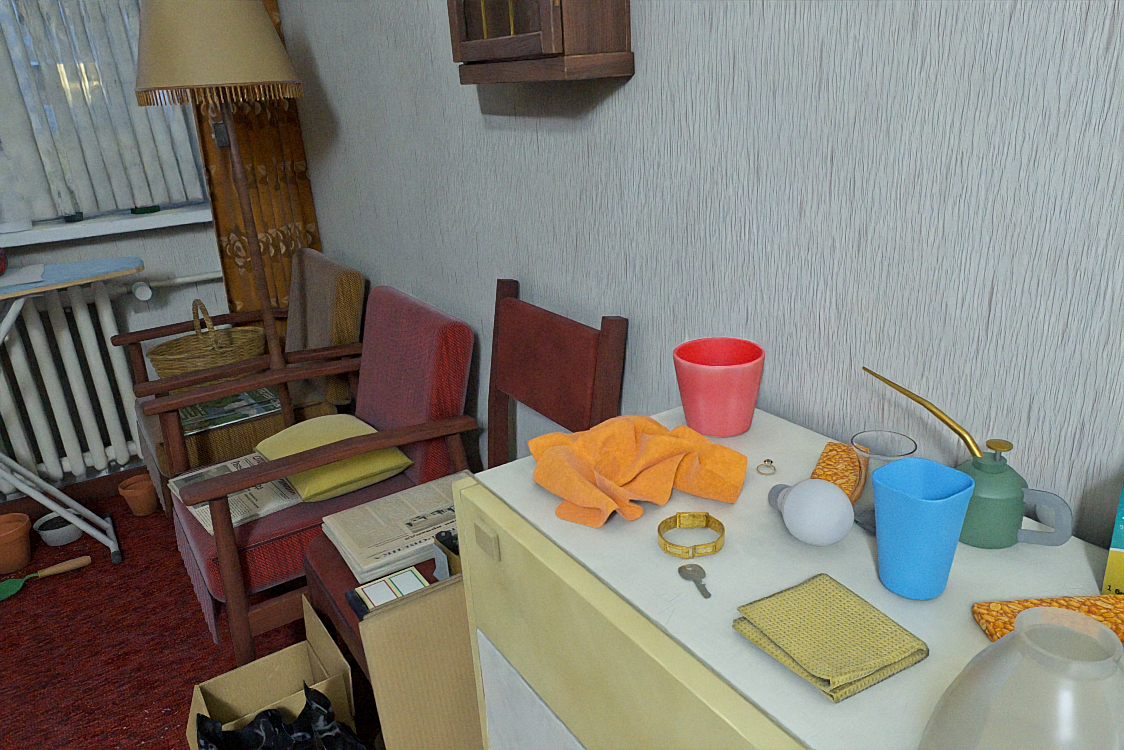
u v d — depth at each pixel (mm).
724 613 666
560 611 747
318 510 1644
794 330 990
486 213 1600
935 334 830
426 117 1725
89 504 2661
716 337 1020
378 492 1699
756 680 594
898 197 828
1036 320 742
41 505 2604
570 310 1421
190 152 2408
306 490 1614
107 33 2294
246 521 1616
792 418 1029
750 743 544
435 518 1439
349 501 1671
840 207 890
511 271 1571
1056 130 691
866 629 621
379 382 1899
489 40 1184
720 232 1057
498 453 1609
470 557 916
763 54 929
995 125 731
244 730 1189
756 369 939
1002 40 710
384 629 1134
